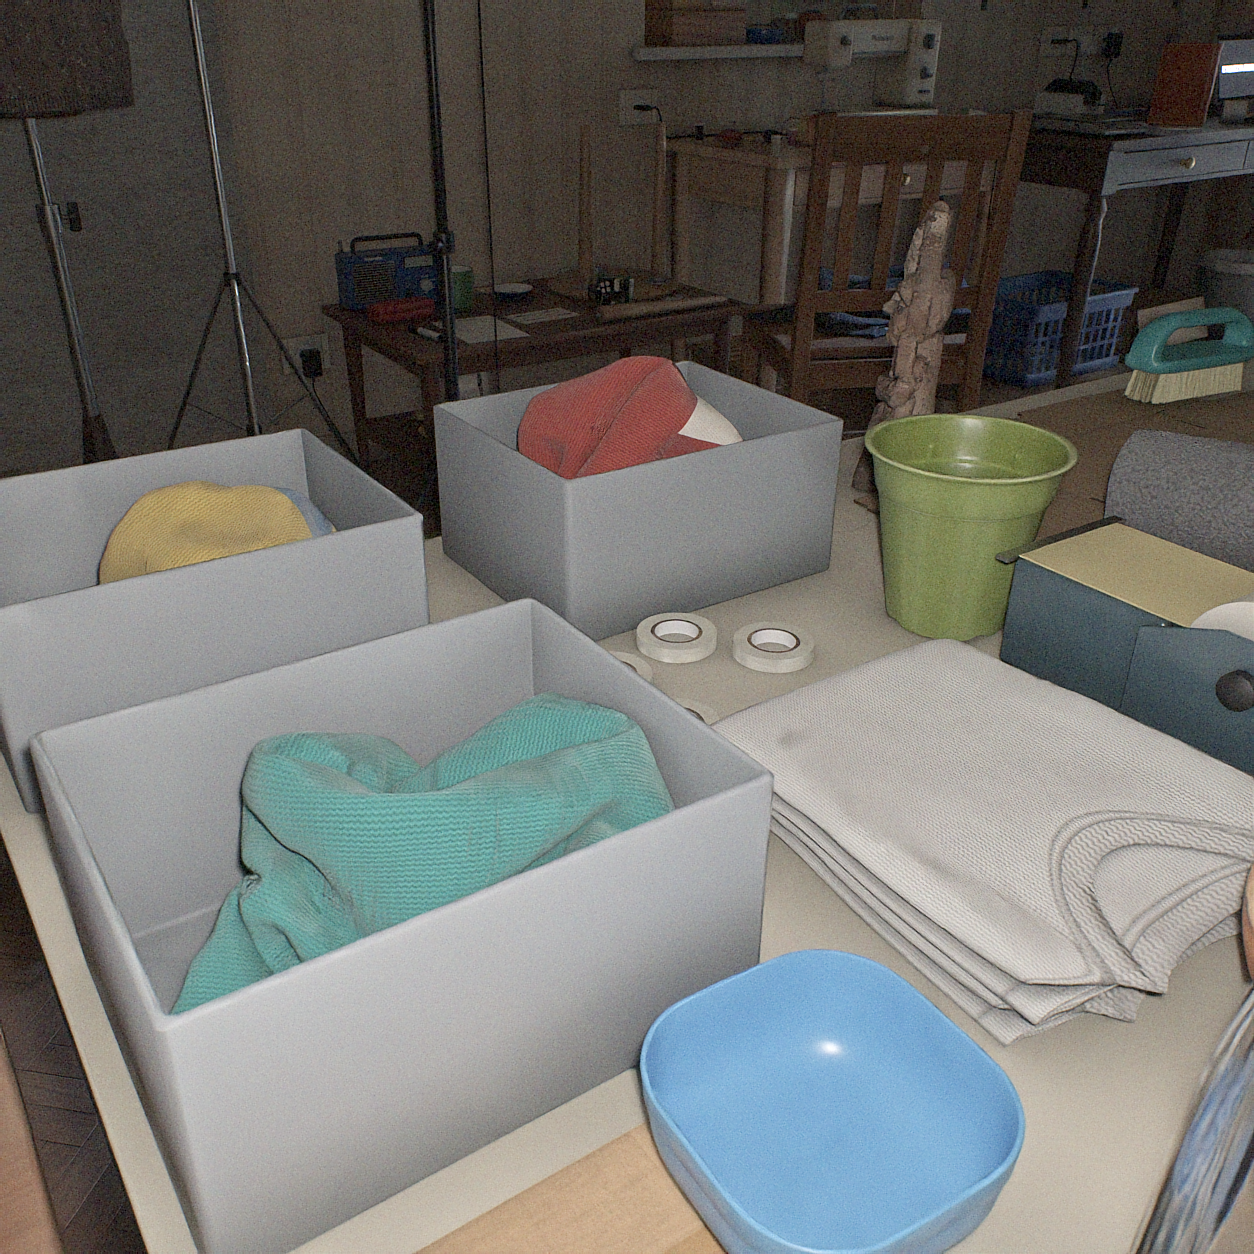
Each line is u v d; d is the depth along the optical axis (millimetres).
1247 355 1150
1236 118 3678
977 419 738
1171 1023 451
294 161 2769
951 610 699
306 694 480
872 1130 394
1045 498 667
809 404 3481
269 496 603
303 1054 337
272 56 2659
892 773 530
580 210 2927
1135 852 493
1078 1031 447
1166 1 4195
